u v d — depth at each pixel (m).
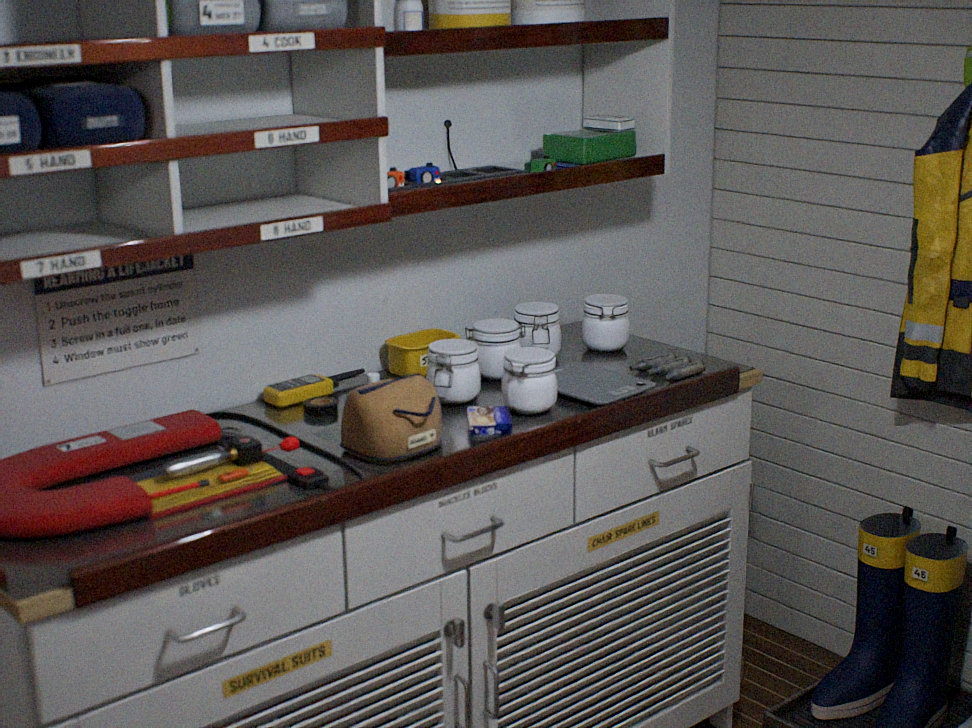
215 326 2.474
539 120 2.894
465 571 2.308
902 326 2.858
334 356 2.669
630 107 2.859
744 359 3.356
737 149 3.240
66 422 2.320
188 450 2.311
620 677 2.676
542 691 2.516
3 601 1.802
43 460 2.147
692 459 2.660
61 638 1.822
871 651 3.006
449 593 2.293
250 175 2.453
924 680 2.891
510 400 2.454
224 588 1.982
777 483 3.355
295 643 2.093
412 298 2.769
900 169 2.911
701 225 3.328
